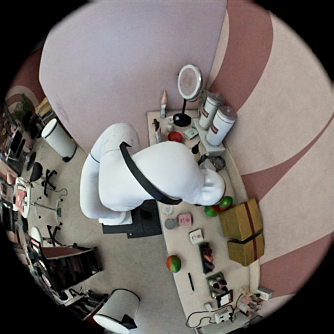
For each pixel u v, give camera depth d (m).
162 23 0.255
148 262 0.941
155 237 1.099
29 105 0.971
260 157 0.384
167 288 0.770
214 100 0.466
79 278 0.396
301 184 0.186
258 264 0.292
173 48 0.414
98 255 0.876
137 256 0.963
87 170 0.270
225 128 0.468
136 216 0.484
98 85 0.502
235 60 0.341
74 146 1.479
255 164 0.418
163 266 0.931
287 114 0.211
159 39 0.350
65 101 0.472
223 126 0.462
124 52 0.376
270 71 0.201
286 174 0.255
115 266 0.849
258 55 0.206
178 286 0.318
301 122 0.161
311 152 0.141
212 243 0.438
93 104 0.607
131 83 0.573
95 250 0.865
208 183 0.214
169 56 0.459
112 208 0.144
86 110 0.623
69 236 0.888
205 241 0.443
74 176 1.310
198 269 0.370
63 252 0.460
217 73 0.519
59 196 1.119
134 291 0.694
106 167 0.149
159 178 0.120
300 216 0.167
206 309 0.212
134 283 0.765
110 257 0.899
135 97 0.675
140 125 0.922
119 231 0.439
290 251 0.152
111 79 0.502
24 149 1.133
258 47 0.177
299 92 0.126
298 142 0.191
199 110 0.857
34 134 1.540
